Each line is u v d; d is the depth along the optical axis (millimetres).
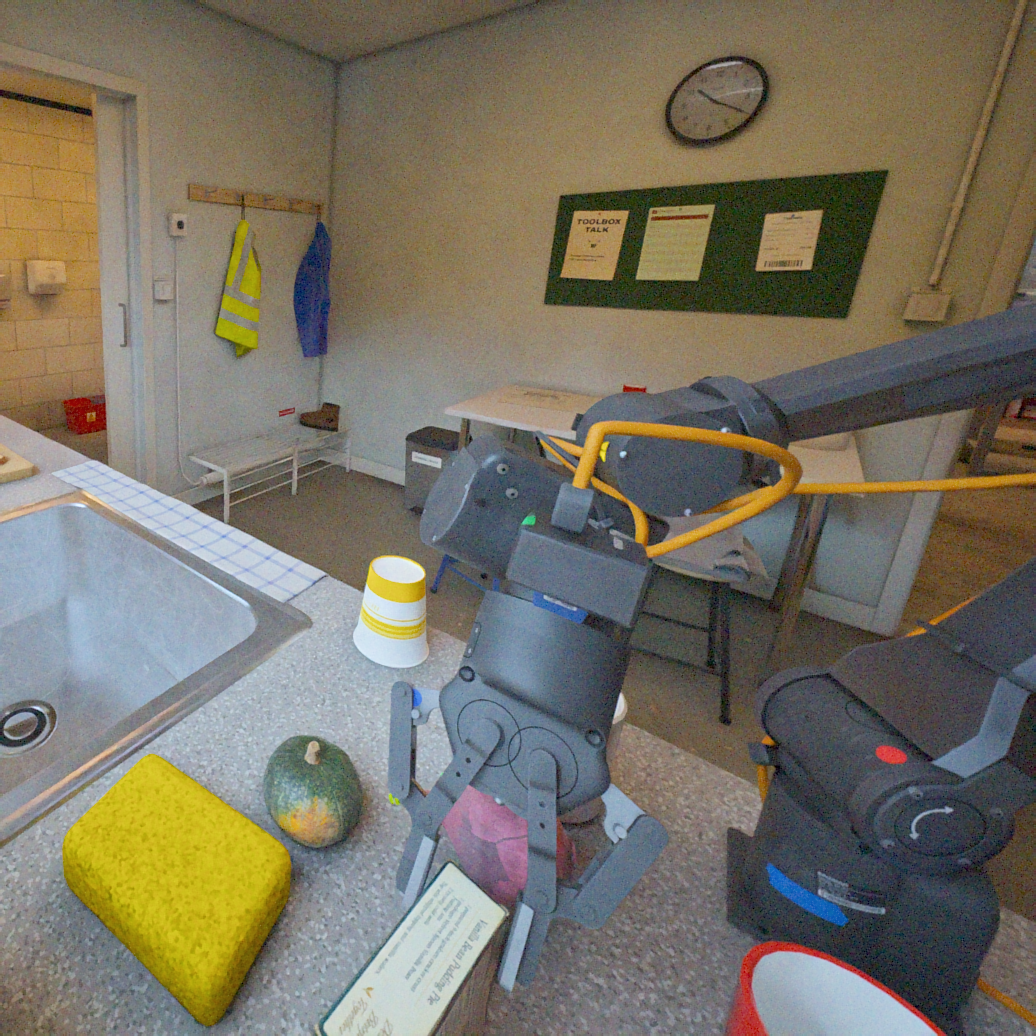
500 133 2708
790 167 2026
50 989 311
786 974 258
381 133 3156
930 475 1898
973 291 1779
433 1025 232
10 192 3985
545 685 277
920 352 263
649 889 364
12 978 316
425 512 352
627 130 2350
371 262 3336
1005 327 256
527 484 302
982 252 1755
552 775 275
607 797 274
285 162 3137
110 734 478
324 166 3379
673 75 2216
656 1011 304
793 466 217
